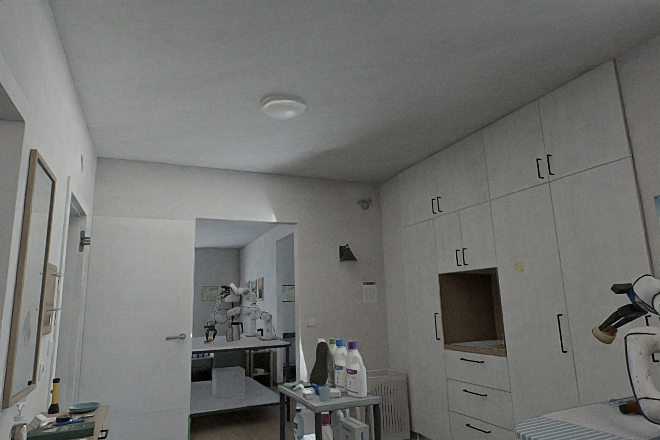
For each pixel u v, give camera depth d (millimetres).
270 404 4597
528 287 2826
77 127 2645
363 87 2618
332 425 2343
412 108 2926
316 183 4454
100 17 1915
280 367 6731
